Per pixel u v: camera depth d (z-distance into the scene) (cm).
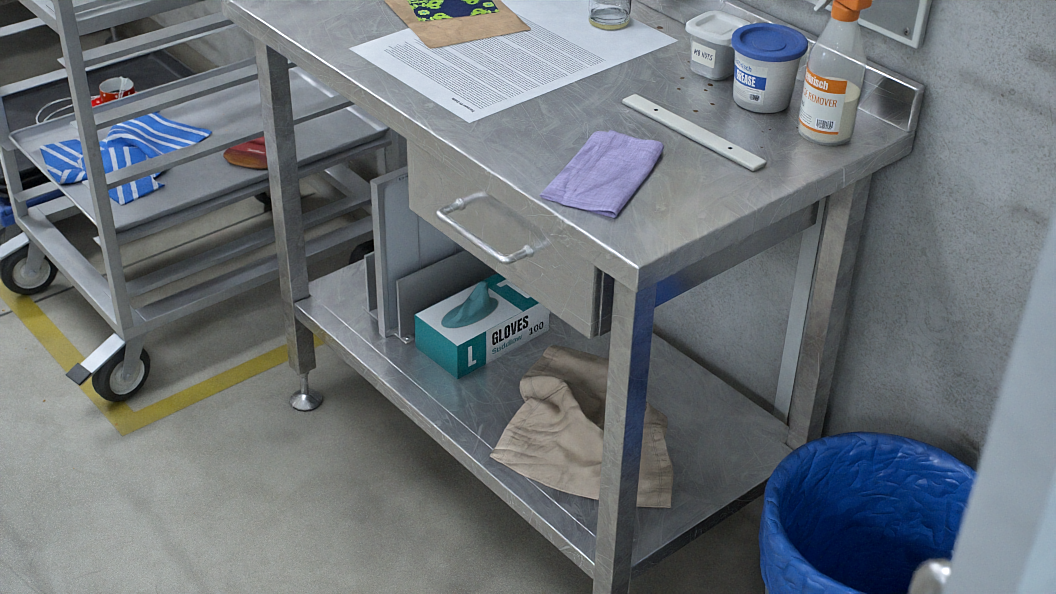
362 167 328.7
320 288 264.6
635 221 174.6
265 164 279.9
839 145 191.1
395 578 241.5
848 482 211.0
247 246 279.9
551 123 194.4
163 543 247.0
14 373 284.1
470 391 241.0
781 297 231.0
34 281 304.7
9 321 298.1
